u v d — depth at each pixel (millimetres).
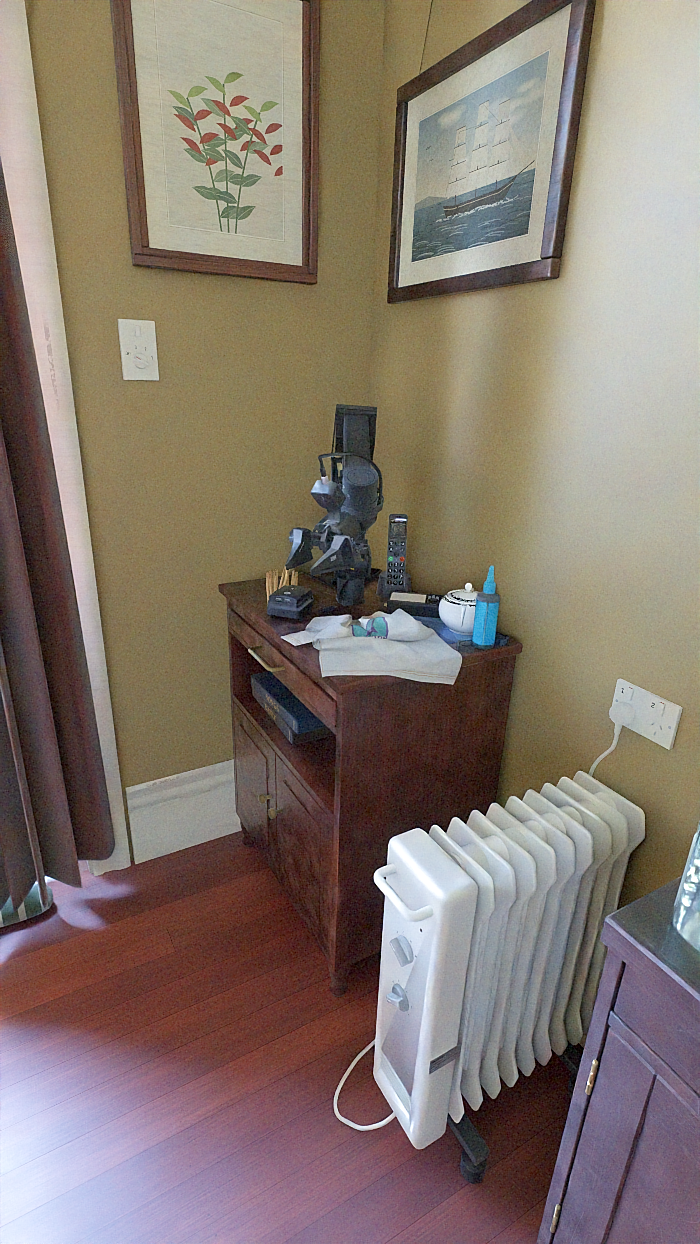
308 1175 1060
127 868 1711
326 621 1277
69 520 1354
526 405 1164
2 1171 1055
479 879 878
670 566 965
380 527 1669
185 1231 987
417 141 1290
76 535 1368
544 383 1120
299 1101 1169
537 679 1251
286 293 1431
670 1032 577
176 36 1167
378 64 1364
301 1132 1121
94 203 1202
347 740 1111
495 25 1061
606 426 1024
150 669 1576
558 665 1196
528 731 1297
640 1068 616
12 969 1412
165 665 1592
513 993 1048
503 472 1243
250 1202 1023
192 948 1476
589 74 954
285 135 1310
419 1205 1025
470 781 1318
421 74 1233
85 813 1539
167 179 1235
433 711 1193
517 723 1322
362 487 1078
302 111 1309
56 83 1117
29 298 1193
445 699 1198
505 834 947
